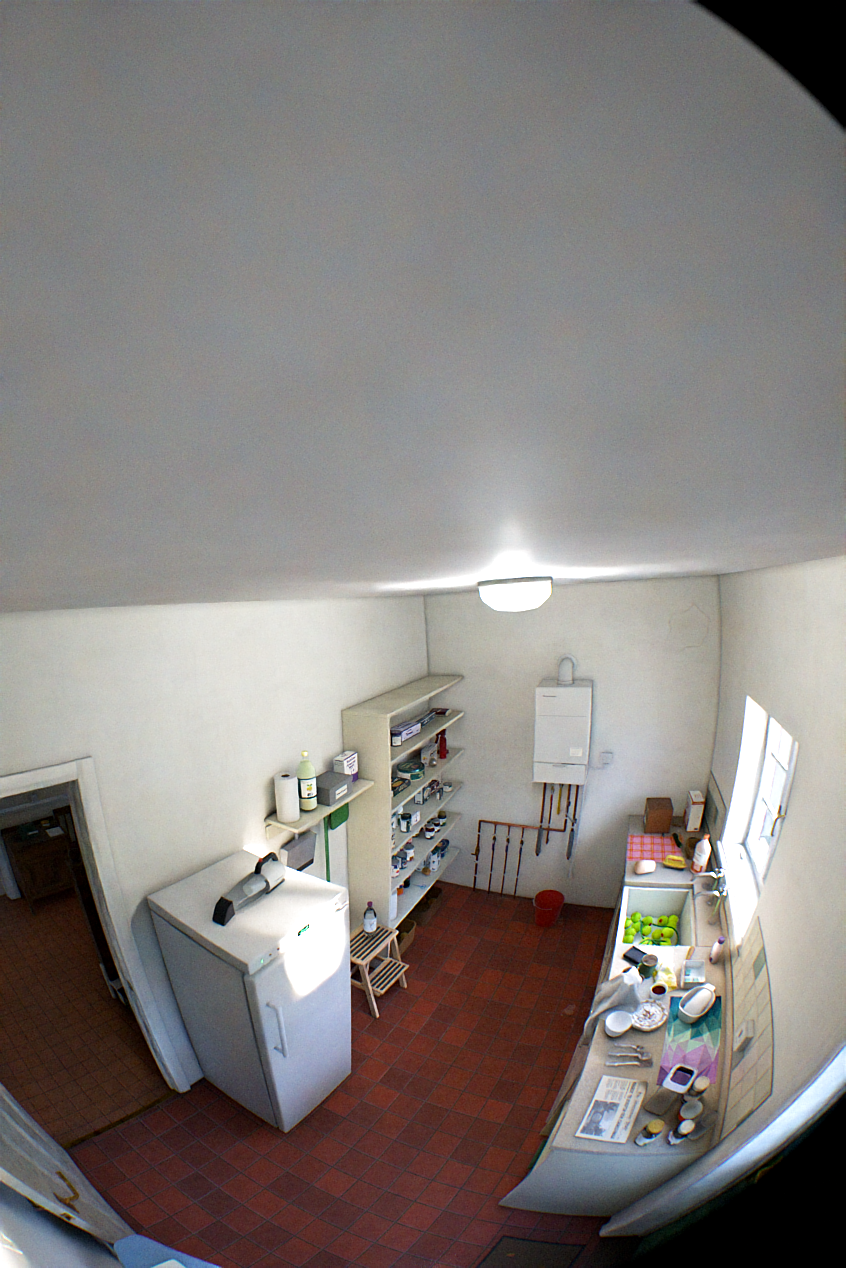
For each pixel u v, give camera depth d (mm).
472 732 3358
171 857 1654
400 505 252
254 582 830
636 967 1099
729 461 135
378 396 112
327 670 2533
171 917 1394
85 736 1436
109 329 71
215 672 1915
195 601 1607
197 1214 569
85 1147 868
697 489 189
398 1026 1899
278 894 1533
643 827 2271
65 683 1396
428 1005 2041
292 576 748
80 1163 747
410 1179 766
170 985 1536
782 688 1065
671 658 2350
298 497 222
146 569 483
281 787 2022
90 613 1485
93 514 214
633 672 2537
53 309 60
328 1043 1400
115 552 344
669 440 125
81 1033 1747
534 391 104
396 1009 2054
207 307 69
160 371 90
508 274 58
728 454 127
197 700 1831
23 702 1273
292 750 2272
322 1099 1347
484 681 3288
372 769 2488
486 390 106
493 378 99
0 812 3233
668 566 994
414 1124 1128
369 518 287
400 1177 789
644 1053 685
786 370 56
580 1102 610
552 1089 1104
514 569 887
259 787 2074
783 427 87
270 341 83
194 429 127
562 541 436
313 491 212
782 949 503
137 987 1399
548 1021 1625
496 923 2751
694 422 105
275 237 52
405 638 3302
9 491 156
